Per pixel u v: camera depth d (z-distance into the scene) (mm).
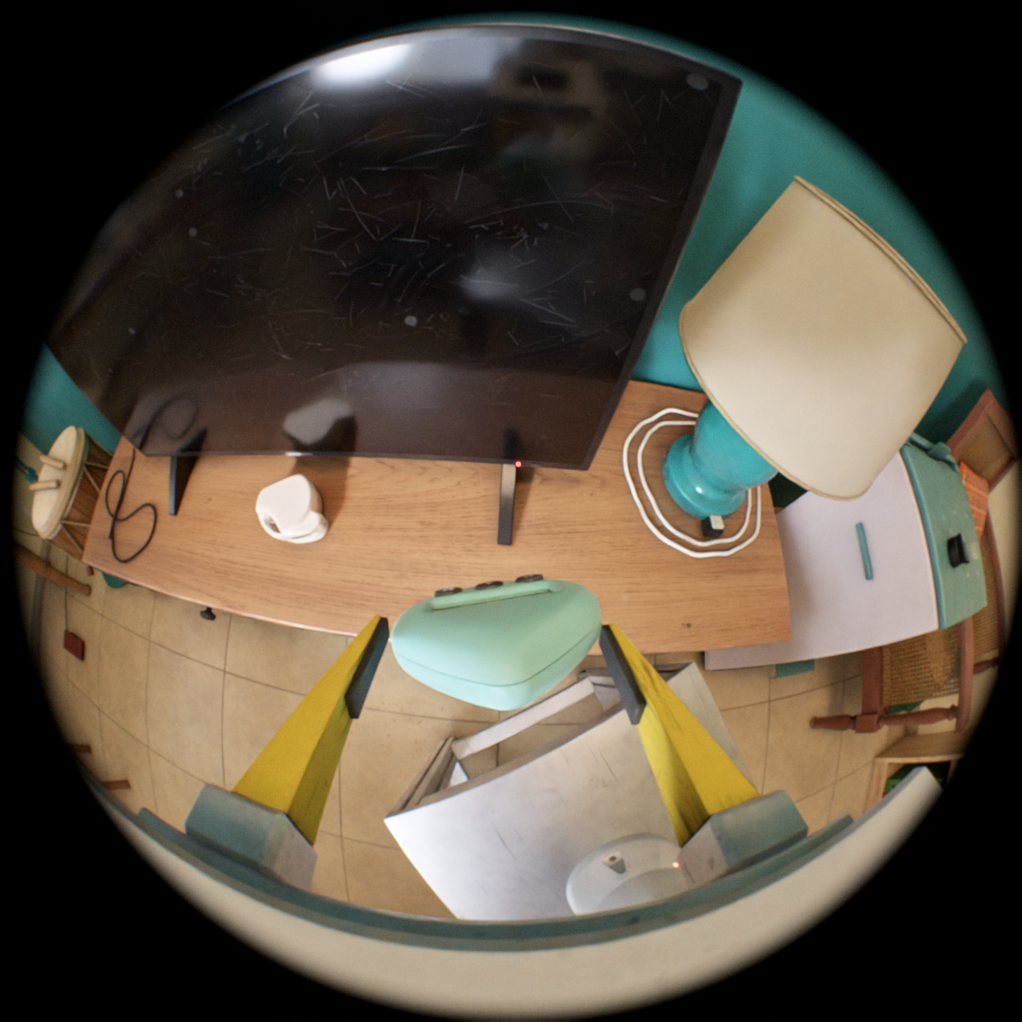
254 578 410
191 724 700
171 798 561
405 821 307
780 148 176
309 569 423
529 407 340
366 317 240
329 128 98
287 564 422
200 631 819
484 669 67
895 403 156
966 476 422
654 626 426
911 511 302
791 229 153
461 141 121
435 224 173
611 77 78
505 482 440
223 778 654
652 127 103
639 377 594
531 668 68
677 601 439
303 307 222
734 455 365
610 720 369
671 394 571
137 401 283
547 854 301
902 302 107
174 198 95
